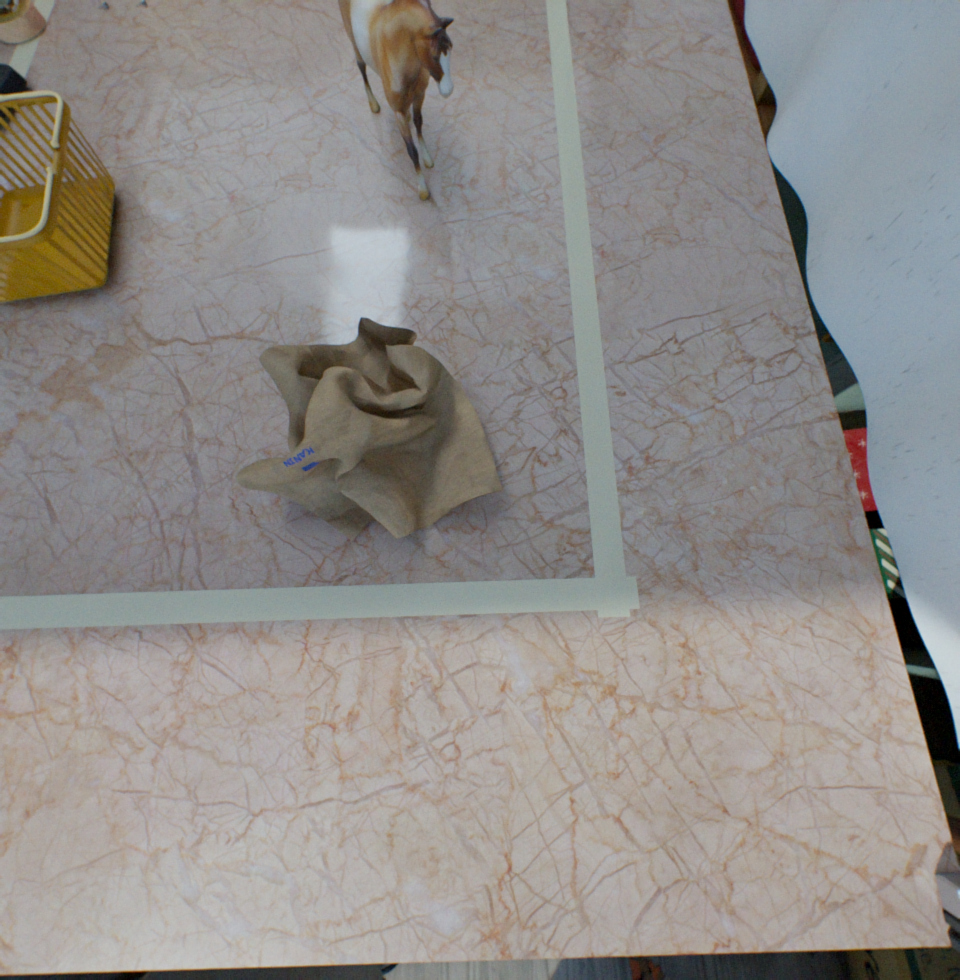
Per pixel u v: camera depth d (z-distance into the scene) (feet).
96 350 1.332
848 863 0.959
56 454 1.237
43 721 1.044
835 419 1.260
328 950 0.919
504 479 1.212
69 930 0.930
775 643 1.088
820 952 3.162
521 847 0.969
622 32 1.737
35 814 0.990
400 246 1.441
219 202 1.496
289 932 0.928
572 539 1.164
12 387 1.297
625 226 1.461
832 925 0.928
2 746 1.029
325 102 1.631
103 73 1.680
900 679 1.064
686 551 1.154
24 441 1.248
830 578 1.133
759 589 1.125
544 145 1.566
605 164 1.540
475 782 1.005
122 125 1.601
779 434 1.247
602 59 1.693
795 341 1.334
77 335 1.348
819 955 3.157
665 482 1.208
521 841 0.973
